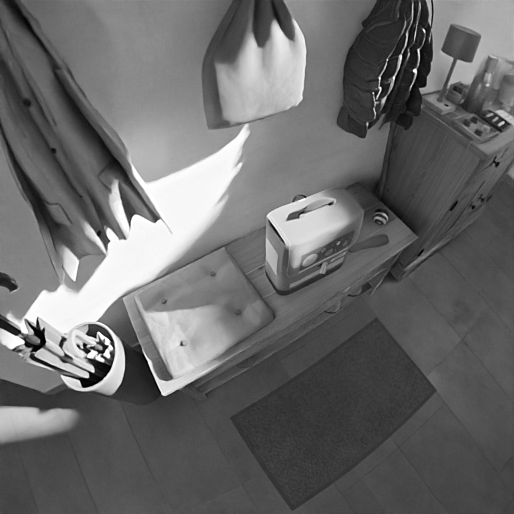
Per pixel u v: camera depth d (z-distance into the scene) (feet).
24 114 1.043
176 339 2.522
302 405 3.596
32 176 1.244
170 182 2.262
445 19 2.336
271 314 2.666
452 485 2.852
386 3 1.665
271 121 2.357
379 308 4.387
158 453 3.218
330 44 2.022
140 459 3.154
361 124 2.328
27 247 1.848
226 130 2.186
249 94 1.709
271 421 3.478
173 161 2.130
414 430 3.340
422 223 3.722
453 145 2.766
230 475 3.101
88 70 1.307
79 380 2.590
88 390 2.281
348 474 3.081
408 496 2.848
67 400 3.513
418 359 3.905
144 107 1.679
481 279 4.639
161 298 2.774
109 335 2.894
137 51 1.386
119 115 1.621
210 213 2.808
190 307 2.669
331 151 3.116
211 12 1.424
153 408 3.552
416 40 1.846
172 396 3.658
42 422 3.285
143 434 3.346
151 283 2.944
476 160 2.596
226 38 1.410
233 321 2.621
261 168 2.733
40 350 1.845
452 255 4.937
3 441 3.025
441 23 2.360
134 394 2.997
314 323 4.032
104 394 2.574
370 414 3.487
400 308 4.377
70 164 1.369
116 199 1.696
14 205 1.572
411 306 4.390
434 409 3.477
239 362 3.210
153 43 1.400
